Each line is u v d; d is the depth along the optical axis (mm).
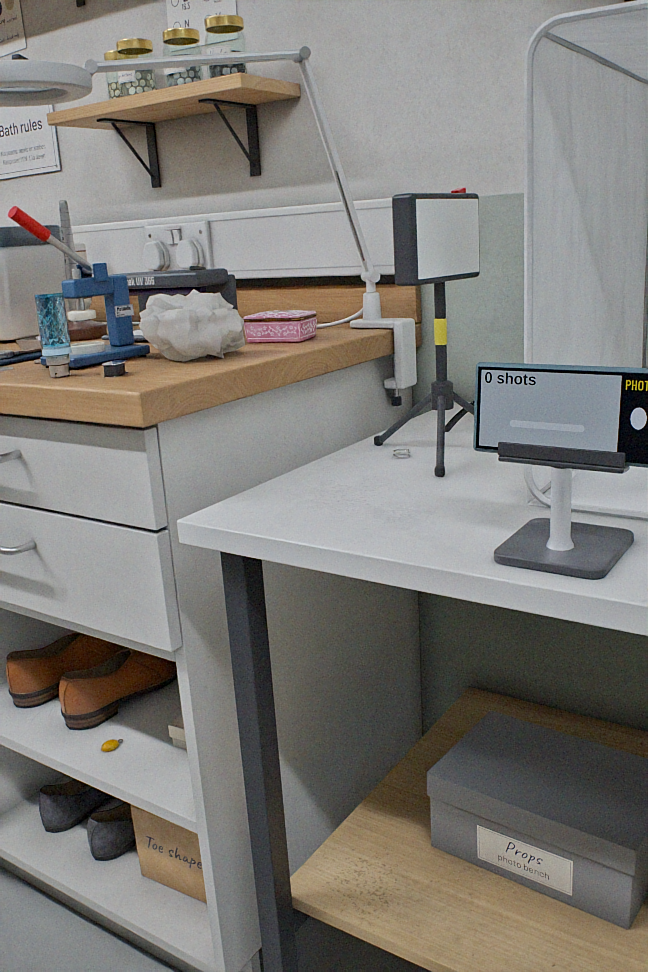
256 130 1374
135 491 908
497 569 660
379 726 1381
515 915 943
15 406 951
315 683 1203
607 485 840
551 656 1339
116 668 1379
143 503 906
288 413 1078
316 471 965
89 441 928
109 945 1301
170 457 909
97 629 1013
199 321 1002
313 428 1129
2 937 1326
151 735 1242
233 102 1320
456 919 943
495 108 1158
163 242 1486
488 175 1189
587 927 919
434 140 1219
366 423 1241
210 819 1035
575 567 633
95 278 1038
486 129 1173
